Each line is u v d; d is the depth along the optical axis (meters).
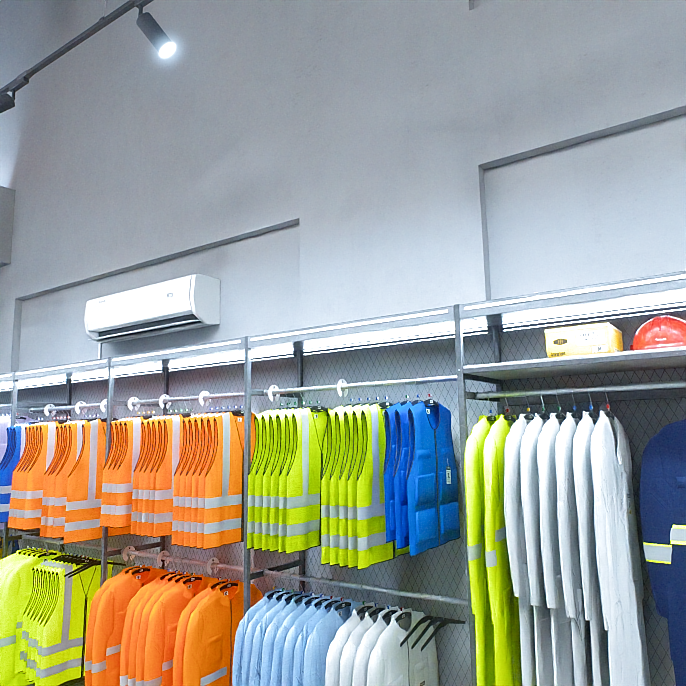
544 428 2.105
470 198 2.960
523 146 2.833
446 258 2.999
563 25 2.787
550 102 2.781
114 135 4.831
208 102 4.200
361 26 3.482
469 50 3.056
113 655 3.336
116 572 4.202
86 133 5.079
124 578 3.448
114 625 3.359
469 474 2.165
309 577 2.834
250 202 3.847
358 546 2.426
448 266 2.988
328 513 2.575
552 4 2.829
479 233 2.912
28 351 5.361
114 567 4.221
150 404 3.637
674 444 2.102
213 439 3.093
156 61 4.613
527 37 2.883
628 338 2.477
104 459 3.808
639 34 2.587
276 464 2.769
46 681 3.573
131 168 4.645
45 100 5.554
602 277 2.630
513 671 2.170
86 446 3.719
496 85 2.948
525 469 2.055
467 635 2.695
